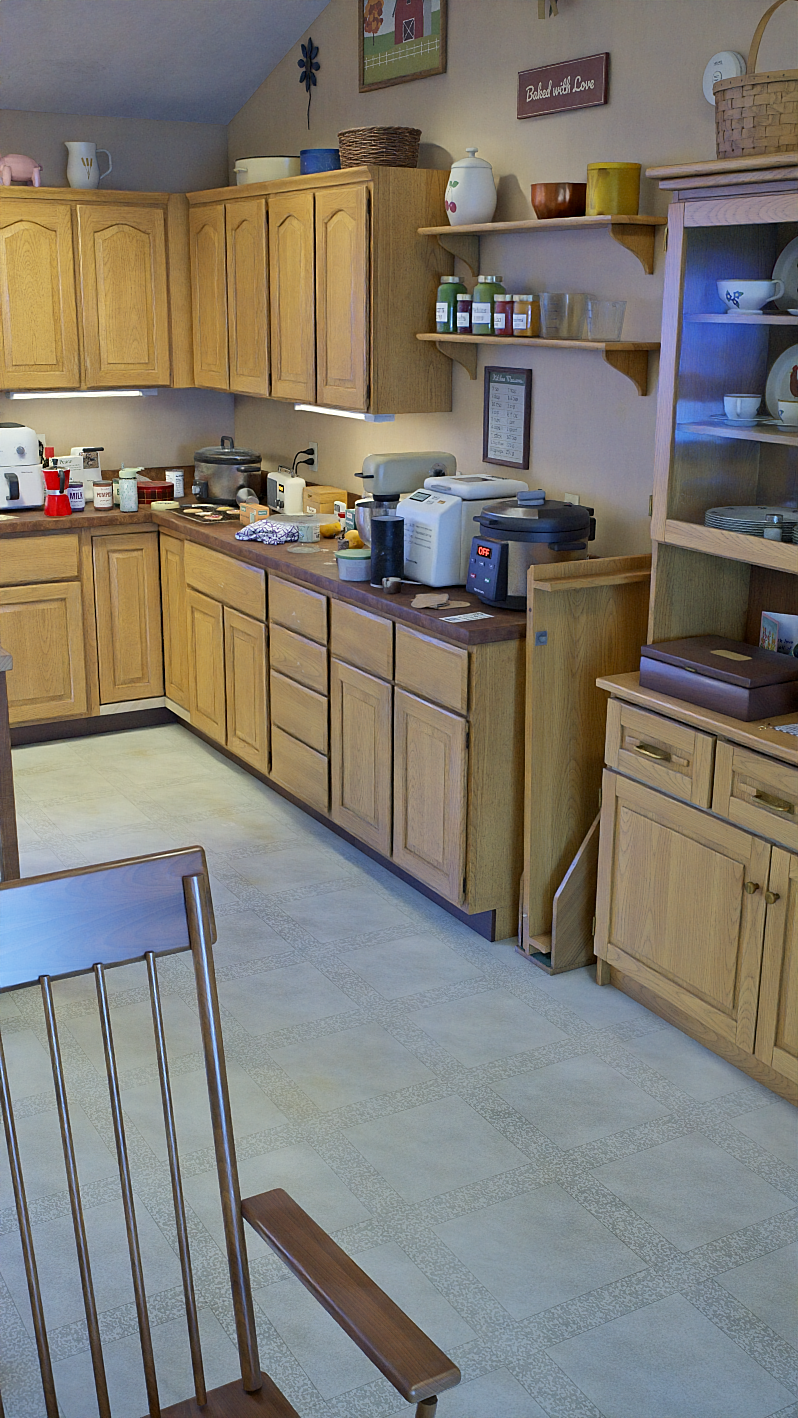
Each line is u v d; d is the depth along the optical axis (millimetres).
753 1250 2692
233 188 5257
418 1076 3283
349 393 4682
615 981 3706
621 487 4030
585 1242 2711
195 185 5996
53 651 5542
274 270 5049
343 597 4313
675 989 3411
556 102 4028
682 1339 2460
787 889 3032
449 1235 2728
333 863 4512
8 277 5397
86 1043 3417
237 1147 3004
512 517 3800
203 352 5714
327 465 5607
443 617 3799
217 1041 1770
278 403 5923
